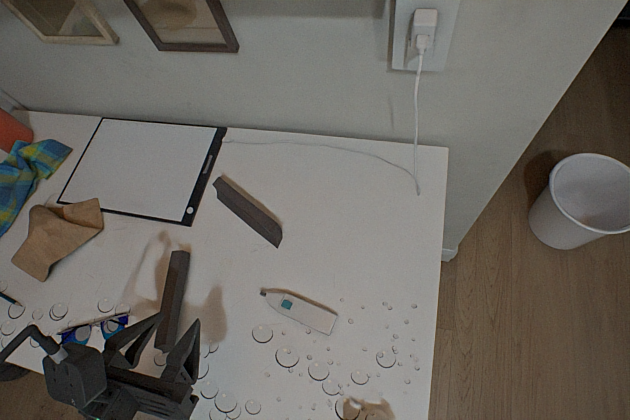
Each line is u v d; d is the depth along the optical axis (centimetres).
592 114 146.1
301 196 66.6
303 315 55.3
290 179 68.6
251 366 55.0
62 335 61.4
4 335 63.6
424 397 49.7
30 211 70.9
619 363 107.5
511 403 107.6
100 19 56.7
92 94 80.0
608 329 111.9
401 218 61.8
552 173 110.3
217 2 48.9
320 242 62.2
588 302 116.3
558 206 105.6
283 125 75.3
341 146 70.1
